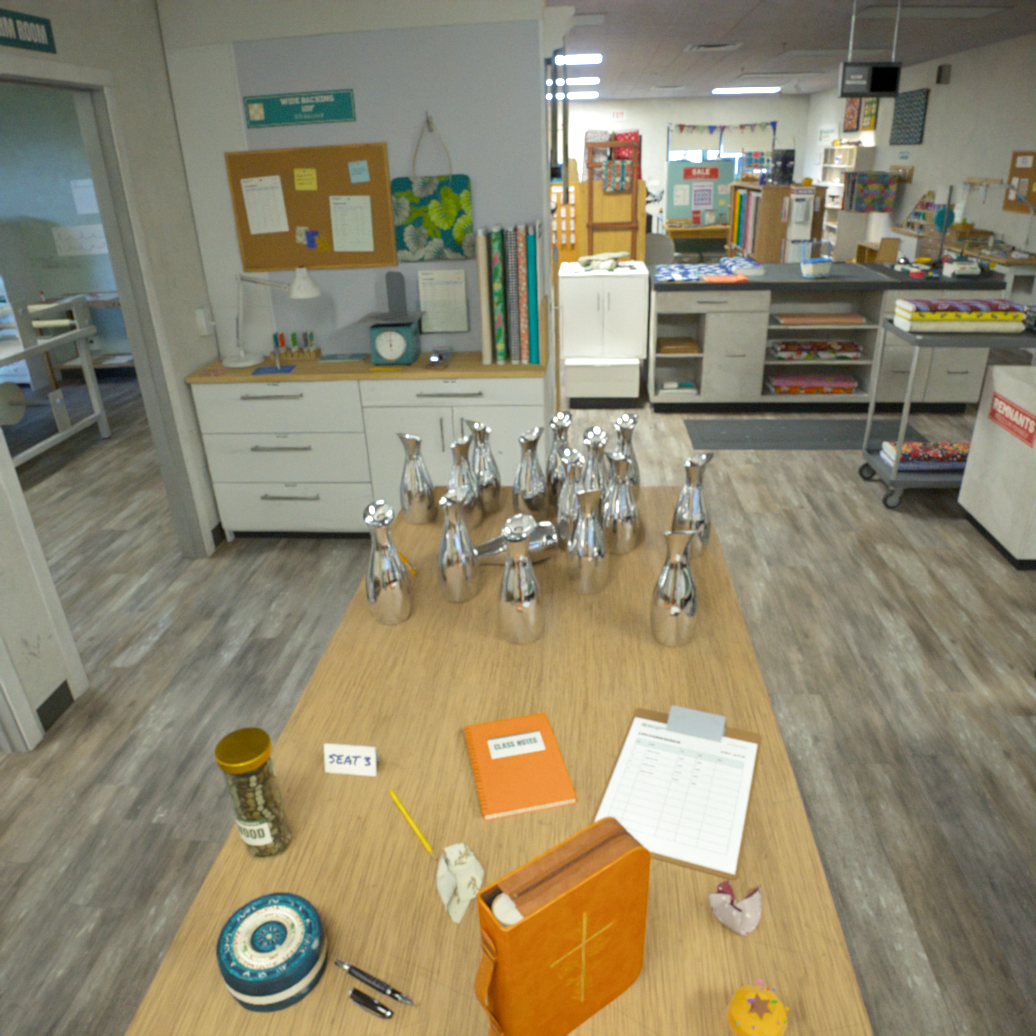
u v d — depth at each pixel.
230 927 0.925
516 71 3.034
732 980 0.901
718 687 1.417
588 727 1.332
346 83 3.106
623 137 6.658
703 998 0.882
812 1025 0.844
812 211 6.591
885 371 5.006
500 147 3.167
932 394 5.042
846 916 1.767
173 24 3.054
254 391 3.352
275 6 2.997
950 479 3.739
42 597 2.460
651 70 10.028
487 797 1.176
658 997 0.886
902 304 3.632
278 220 3.367
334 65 3.079
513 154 3.175
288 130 3.207
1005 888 1.803
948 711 2.409
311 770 1.257
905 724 2.366
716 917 0.975
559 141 15.170
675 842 1.092
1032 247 7.045
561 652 1.539
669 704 1.379
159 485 4.448
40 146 6.097
